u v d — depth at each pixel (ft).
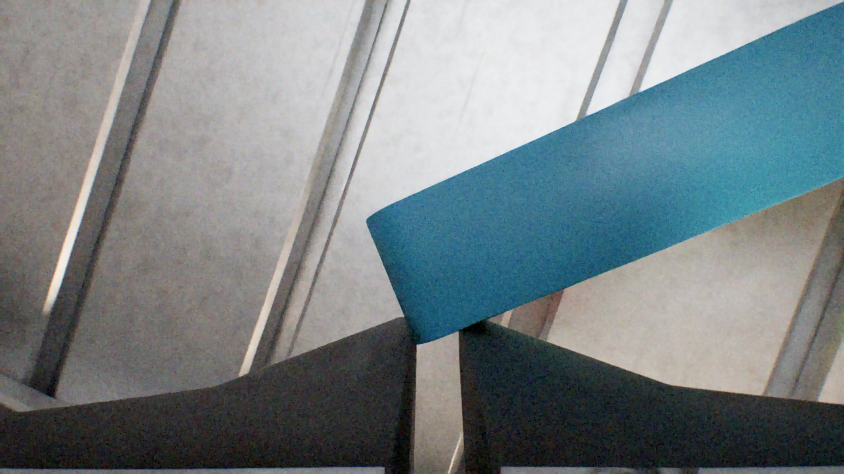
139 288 0.595
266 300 0.574
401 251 0.293
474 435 0.211
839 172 0.260
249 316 0.576
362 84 0.598
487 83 0.538
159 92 0.591
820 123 0.261
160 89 0.591
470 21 0.541
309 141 0.566
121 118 0.615
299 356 0.244
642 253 0.273
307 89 0.566
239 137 0.578
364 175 0.557
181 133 0.587
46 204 0.612
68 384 0.608
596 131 0.277
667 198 0.272
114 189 0.643
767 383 0.502
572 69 0.526
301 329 0.567
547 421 0.165
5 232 0.620
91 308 0.603
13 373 0.618
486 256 0.285
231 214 0.579
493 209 0.284
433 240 0.289
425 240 0.290
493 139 0.537
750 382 0.503
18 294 0.617
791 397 0.529
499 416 0.169
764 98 0.265
